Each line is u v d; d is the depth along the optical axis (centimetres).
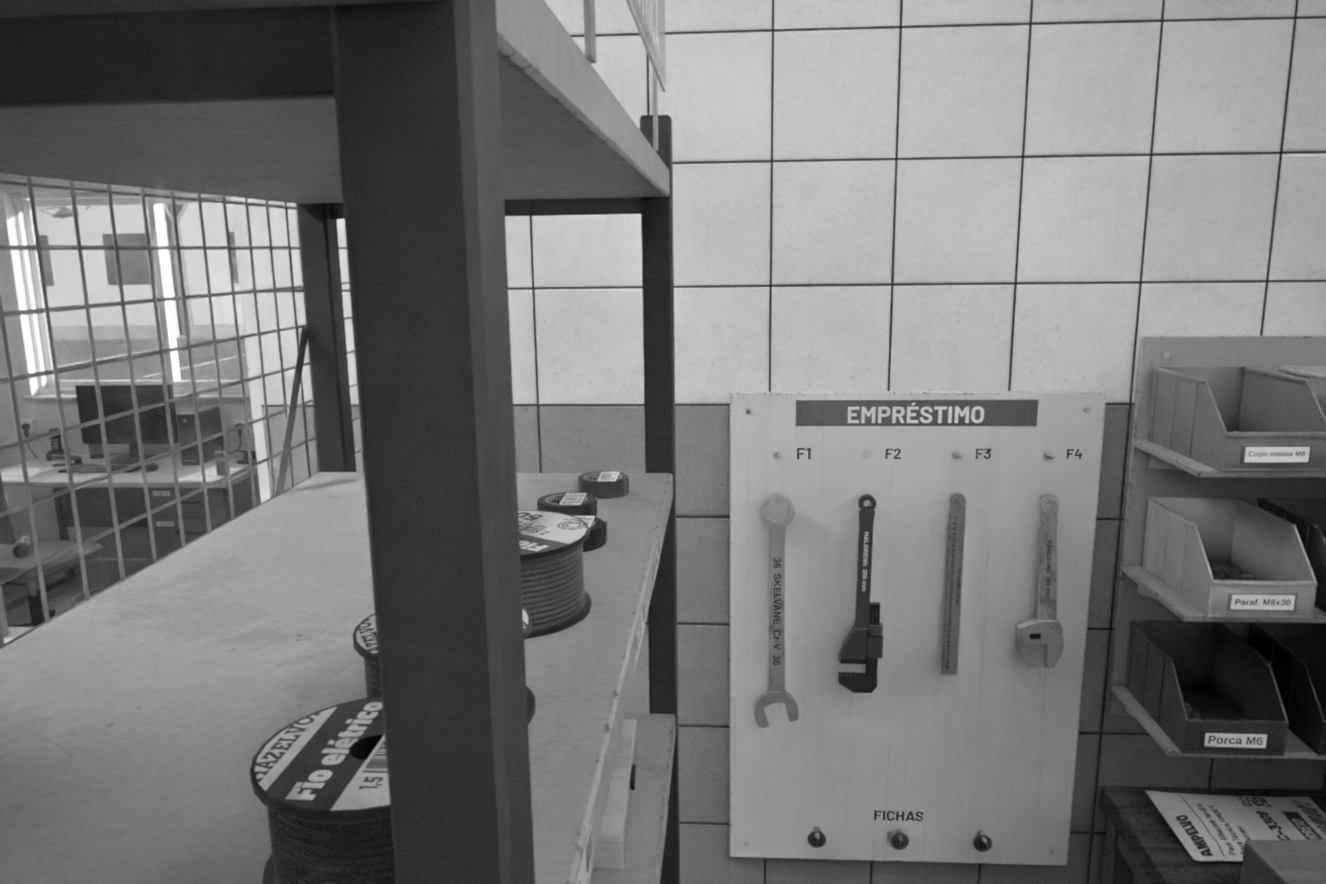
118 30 25.7
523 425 167.9
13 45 25.9
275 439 171.5
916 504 164.2
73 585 549.8
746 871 182.8
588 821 46.4
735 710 174.2
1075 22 148.9
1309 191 151.6
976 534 164.6
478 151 24.9
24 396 549.1
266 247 114.7
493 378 26.5
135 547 563.7
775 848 179.3
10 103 26.3
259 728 55.5
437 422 25.8
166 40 25.6
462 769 27.9
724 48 153.1
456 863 28.6
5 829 45.9
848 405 161.5
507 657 28.2
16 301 537.9
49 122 42.8
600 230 160.2
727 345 162.7
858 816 176.8
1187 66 149.1
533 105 40.2
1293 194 151.9
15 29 25.8
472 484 26.1
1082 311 157.7
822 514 165.7
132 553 564.6
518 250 161.8
